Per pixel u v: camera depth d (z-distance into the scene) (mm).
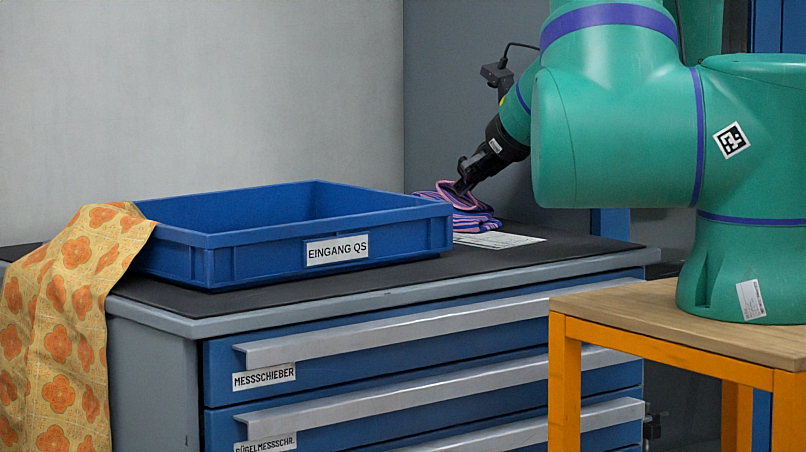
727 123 2039
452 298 2412
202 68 2834
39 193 2691
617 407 2573
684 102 2045
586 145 2037
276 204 2706
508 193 2894
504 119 2679
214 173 2871
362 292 2327
